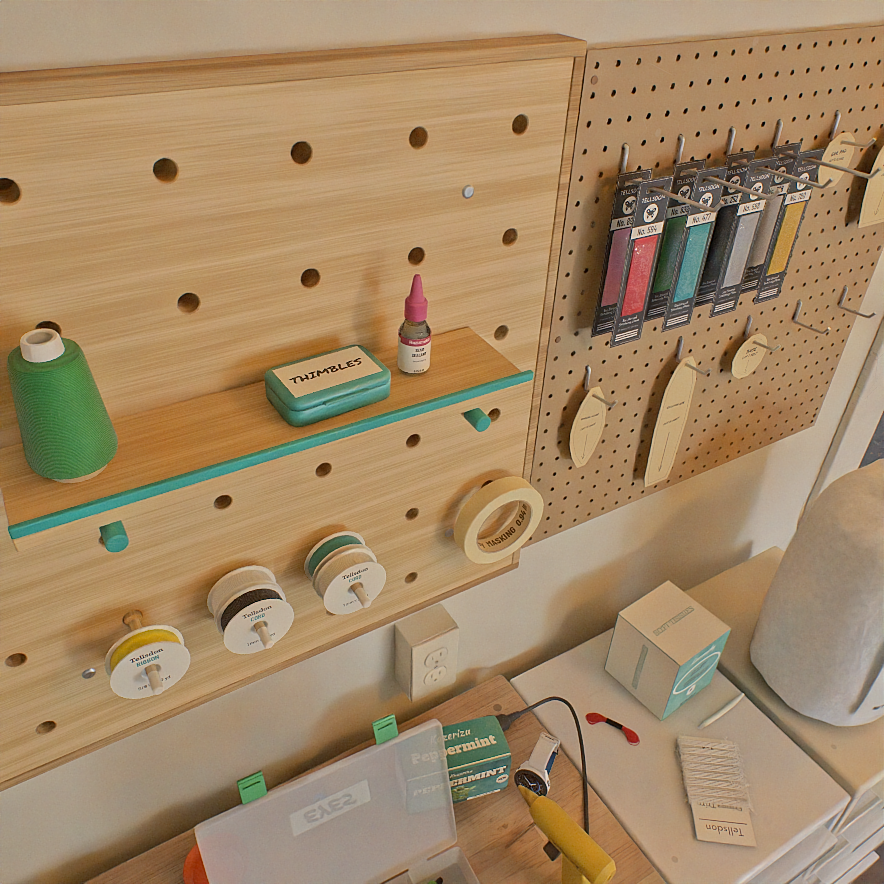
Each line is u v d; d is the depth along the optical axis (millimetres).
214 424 613
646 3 715
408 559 900
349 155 601
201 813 1015
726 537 1403
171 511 691
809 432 1355
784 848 990
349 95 577
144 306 580
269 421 619
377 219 644
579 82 674
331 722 1060
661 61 731
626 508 1169
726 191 844
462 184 669
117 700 778
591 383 931
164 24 524
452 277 717
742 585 1359
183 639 720
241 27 549
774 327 1077
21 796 831
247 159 562
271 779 1057
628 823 1008
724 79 785
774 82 824
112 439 554
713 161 839
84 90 485
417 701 1148
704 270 894
